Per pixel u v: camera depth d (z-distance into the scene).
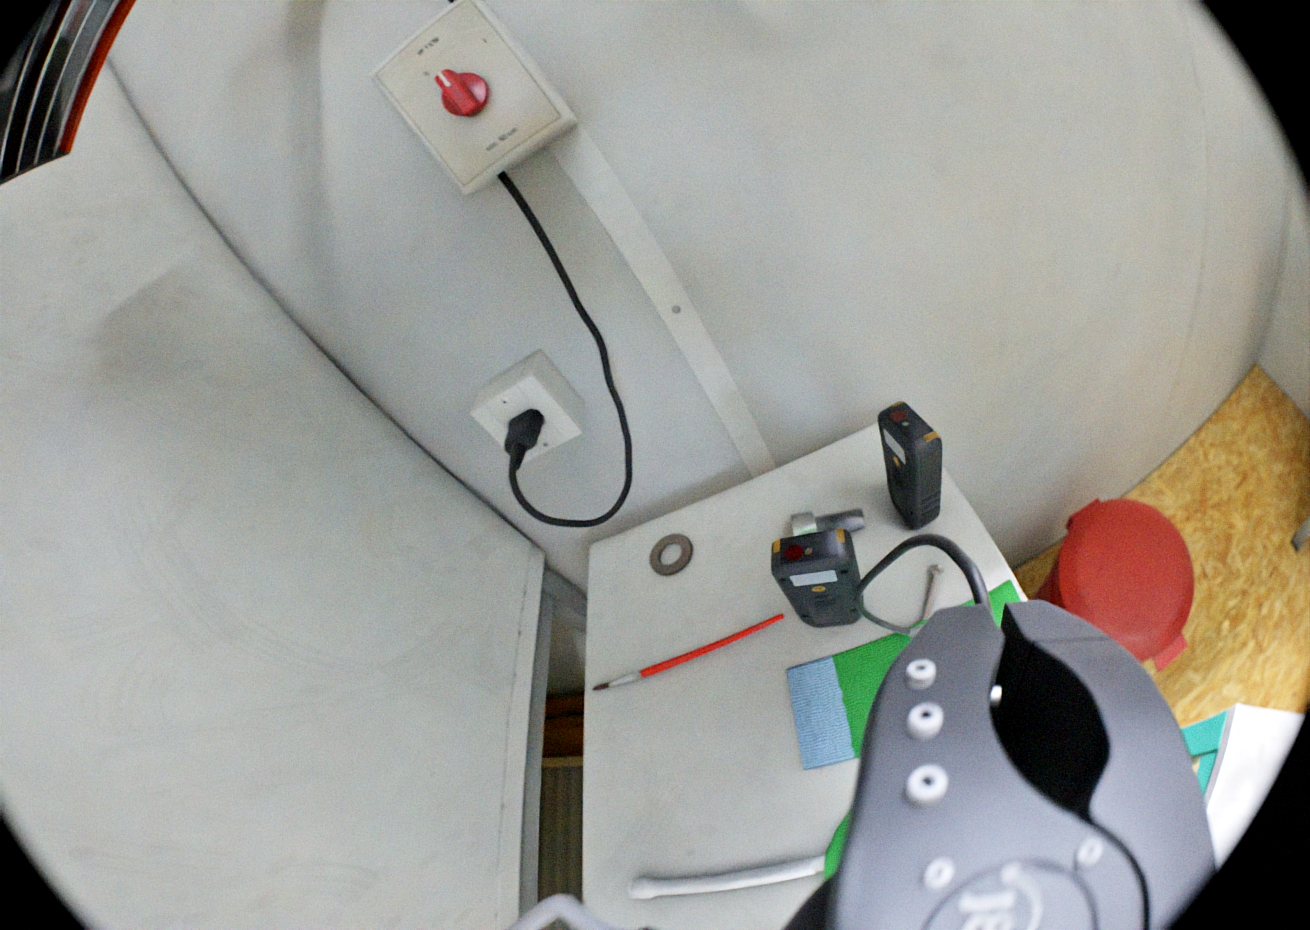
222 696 0.155
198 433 0.209
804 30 0.196
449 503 0.443
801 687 0.274
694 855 0.216
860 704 0.240
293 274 0.304
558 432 0.379
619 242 0.315
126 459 0.149
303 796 0.163
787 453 0.470
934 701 0.057
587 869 0.235
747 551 0.393
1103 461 0.520
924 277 0.326
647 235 0.311
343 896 0.130
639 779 0.284
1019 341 0.364
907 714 0.057
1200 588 0.317
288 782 0.160
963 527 0.280
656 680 0.347
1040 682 0.055
